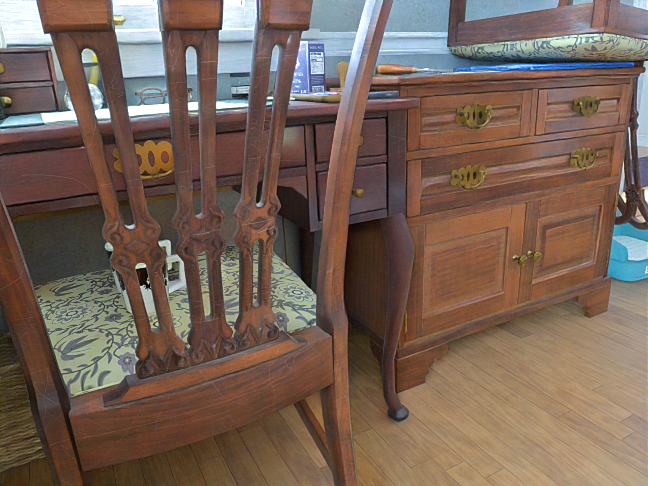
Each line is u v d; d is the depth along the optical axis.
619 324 1.613
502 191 1.324
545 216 1.433
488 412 1.231
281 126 0.582
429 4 1.554
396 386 1.317
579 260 1.577
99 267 1.298
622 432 1.137
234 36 1.242
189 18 0.459
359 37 0.606
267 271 0.659
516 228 1.388
